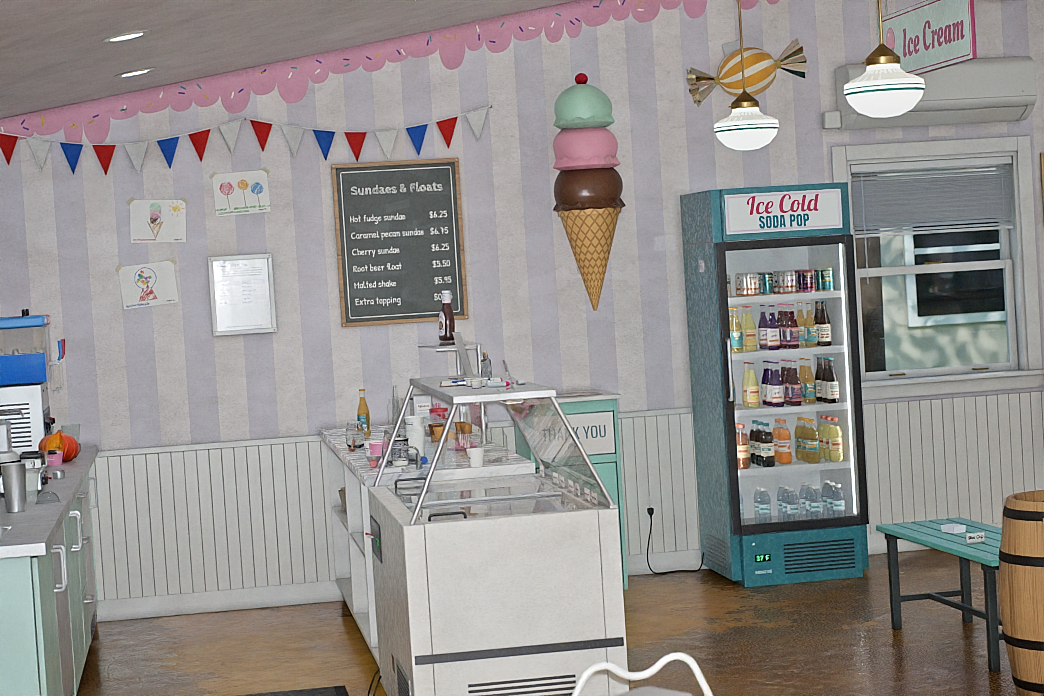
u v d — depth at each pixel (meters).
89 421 10.334
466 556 6.671
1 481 7.996
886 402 11.022
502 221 10.649
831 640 8.695
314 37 9.649
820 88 10.908
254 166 10.431
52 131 10.261
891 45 9.071
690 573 10.755
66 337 10.303
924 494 11.068
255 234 10.442
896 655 8.296
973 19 8.157
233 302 10.426
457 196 10.590
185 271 10.390
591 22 10.694
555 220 10.695
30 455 8.064
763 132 9.389
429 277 10.587
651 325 10.796
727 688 7.869
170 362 10.391
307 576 10.532
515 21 10.628
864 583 10.098
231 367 10.443
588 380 10.749
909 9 8.821
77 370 10.317
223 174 10.405
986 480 11.123
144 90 10.329
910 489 11.053
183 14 7.798
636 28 10.735
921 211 11.048
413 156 10.563
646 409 10.805
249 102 10.417
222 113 10.396
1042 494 7.625
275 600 10.504
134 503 10.377
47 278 10.279
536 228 10.680
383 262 10.545
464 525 6.667
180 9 7.638
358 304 10.531
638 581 10.596
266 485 10.484
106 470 10.349
